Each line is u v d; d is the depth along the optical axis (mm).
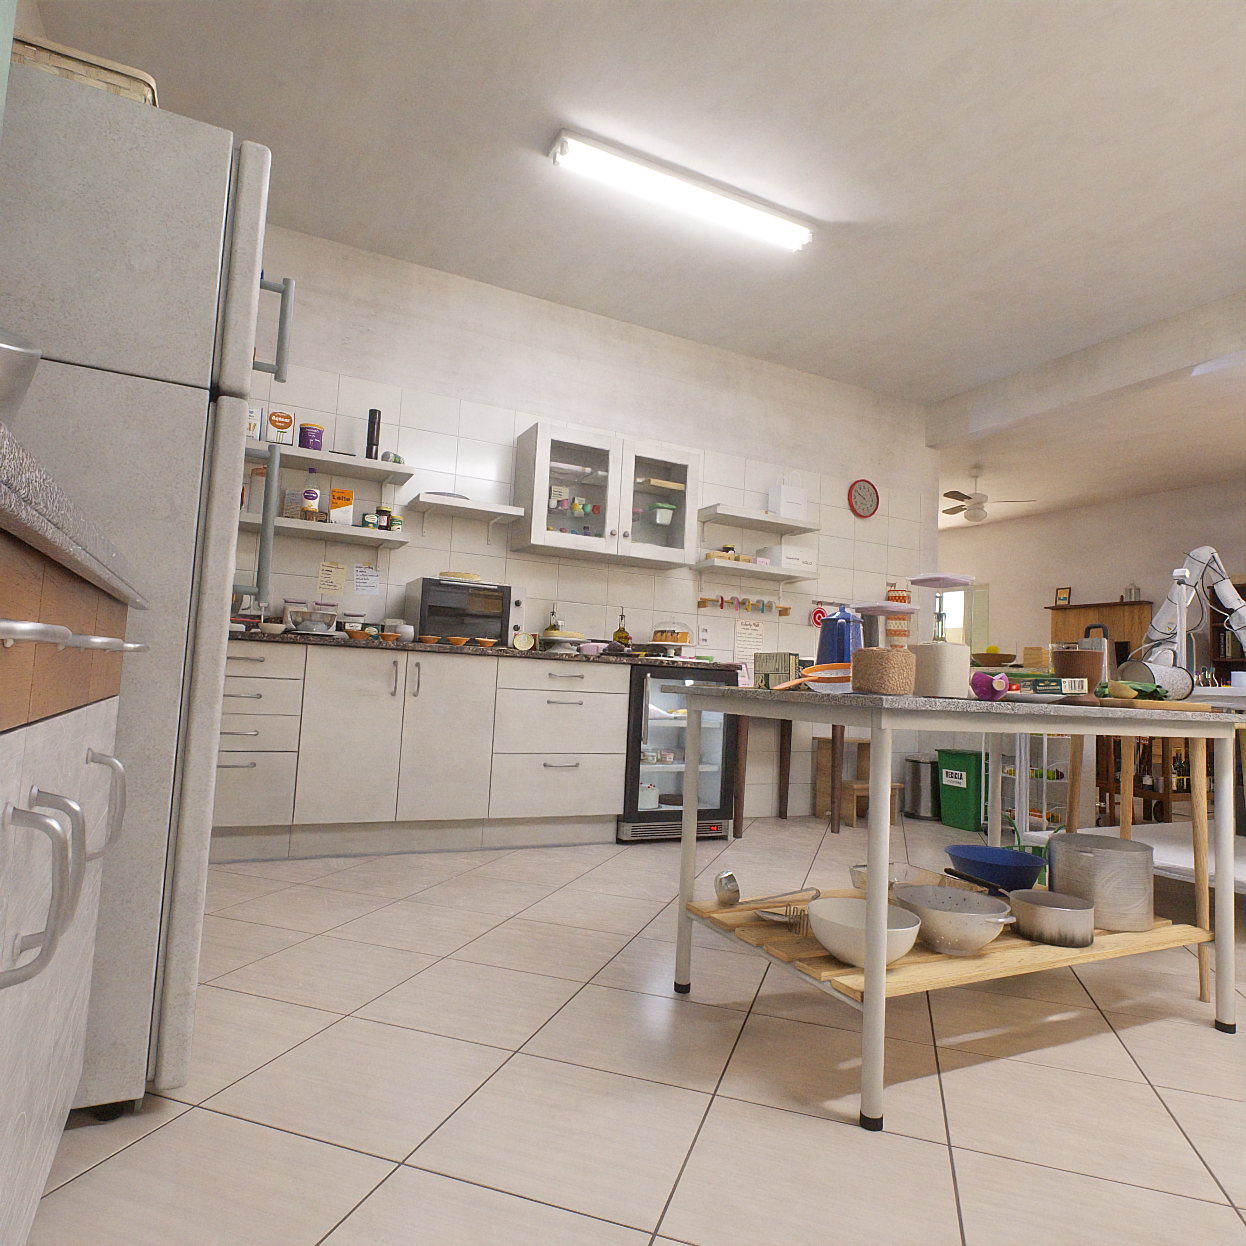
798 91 2762
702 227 3611
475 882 3001
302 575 3755
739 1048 1734
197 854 1394
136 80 1460
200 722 1405
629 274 4061
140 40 2685
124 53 2747
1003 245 3631
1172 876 2858
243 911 2509
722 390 4886
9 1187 761
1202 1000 2153
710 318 4501
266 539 1498
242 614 3625
